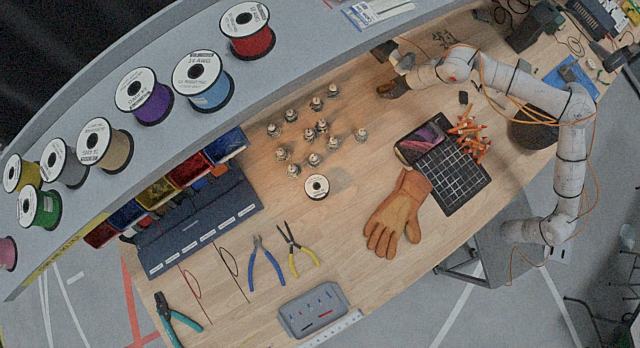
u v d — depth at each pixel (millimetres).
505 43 967
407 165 841
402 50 958
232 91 372
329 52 386
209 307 766
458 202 819
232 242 813
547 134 698
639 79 1749
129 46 384
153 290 779
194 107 369
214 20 411
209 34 404
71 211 341
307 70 379
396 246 768
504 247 941
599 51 932
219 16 413
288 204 837
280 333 745
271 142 885
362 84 926
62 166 301
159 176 375
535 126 721
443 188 831
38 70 410
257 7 346
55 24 346
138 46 397
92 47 461
